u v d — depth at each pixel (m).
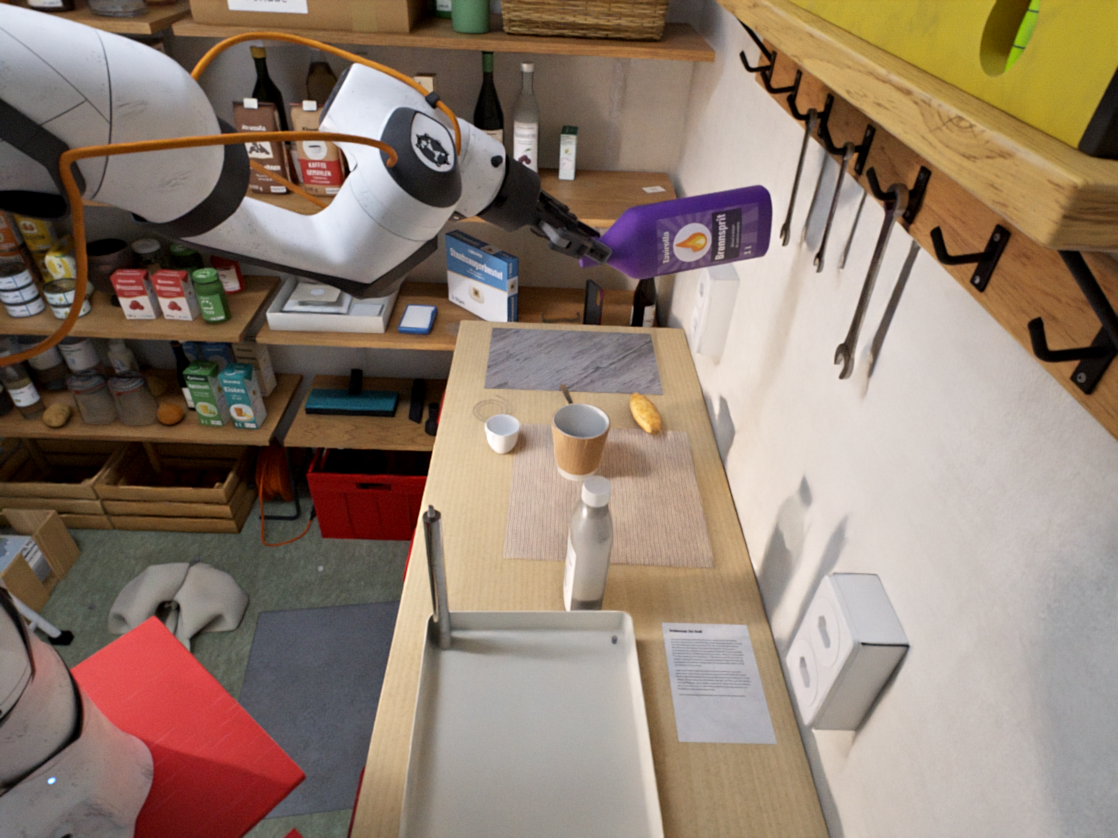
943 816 0.579
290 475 2.226
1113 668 0.416
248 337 2.065
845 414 0.788
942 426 0.599
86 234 1.965
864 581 0.695
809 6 0.465
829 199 0.853
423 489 2.132
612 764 0.819
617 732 0.850
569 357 1.547
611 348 1.585
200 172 0.484
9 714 0.516
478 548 1.098
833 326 0.829
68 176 0.416
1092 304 0.370
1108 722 0.418
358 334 1.795
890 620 0.659
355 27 1.347
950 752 0.572
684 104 1.744
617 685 0.900
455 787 0.790
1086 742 0.434
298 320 1.776
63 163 0.412
